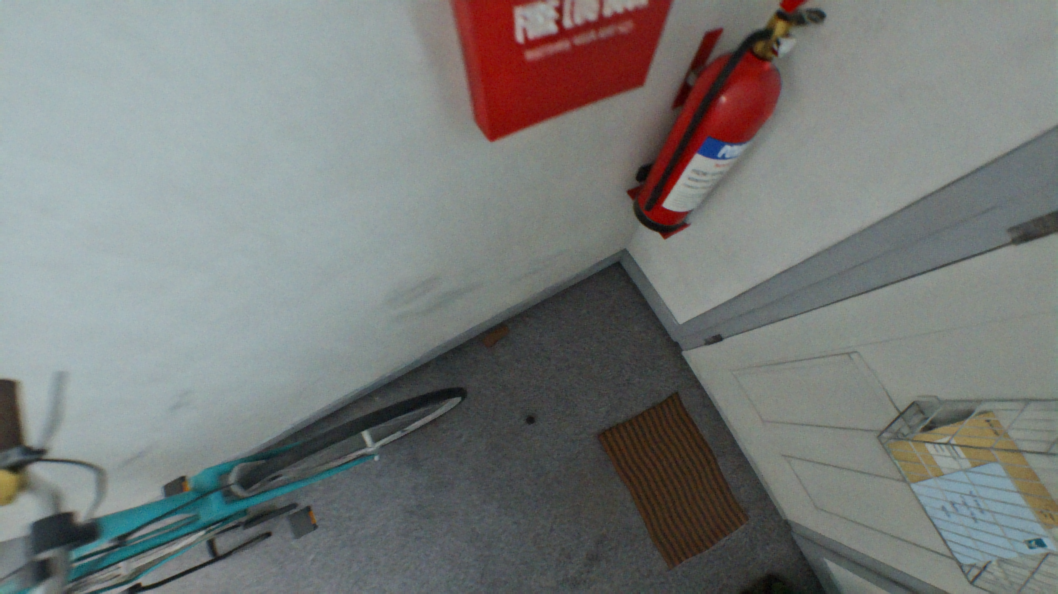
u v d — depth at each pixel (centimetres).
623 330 122.8
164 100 18.8
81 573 47.2
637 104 47.3
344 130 28.9
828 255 49.5
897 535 58.5
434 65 27.6
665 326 121.3
